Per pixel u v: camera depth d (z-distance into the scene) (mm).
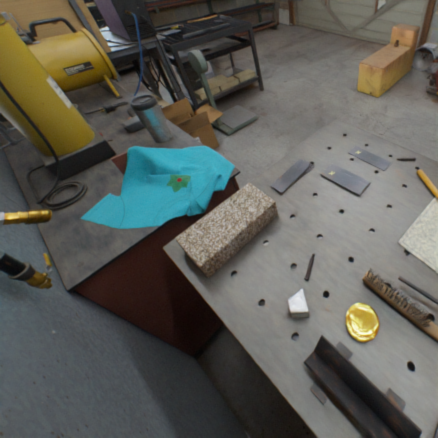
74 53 1101
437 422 419
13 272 418
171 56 2583
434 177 833
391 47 3236
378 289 553
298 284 586
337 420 422
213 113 2280
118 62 1957
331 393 447
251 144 2380
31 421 288
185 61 2478
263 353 491
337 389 430
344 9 4530
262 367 475
